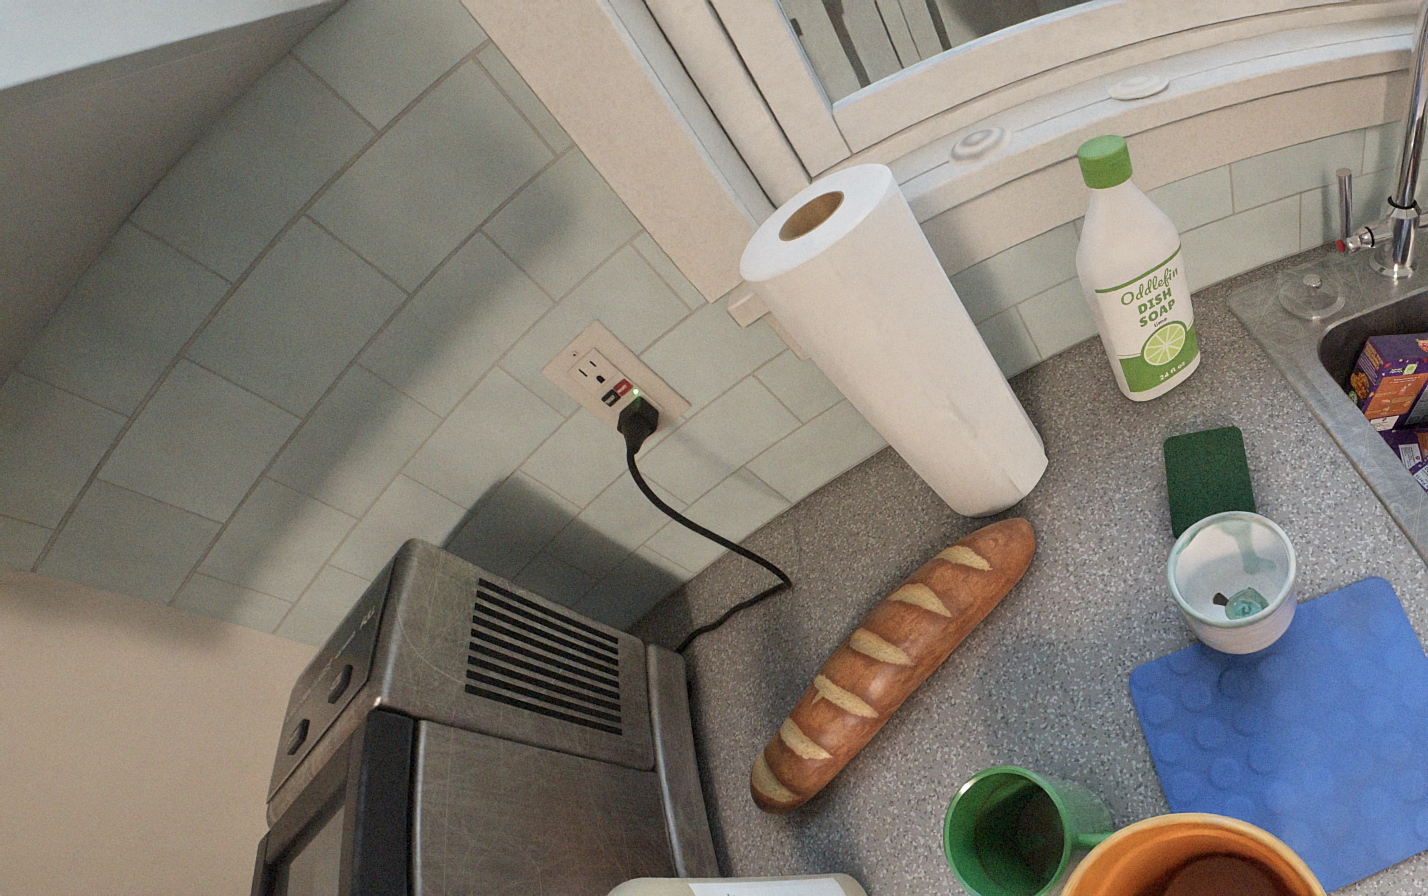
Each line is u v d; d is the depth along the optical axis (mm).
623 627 426
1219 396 526
